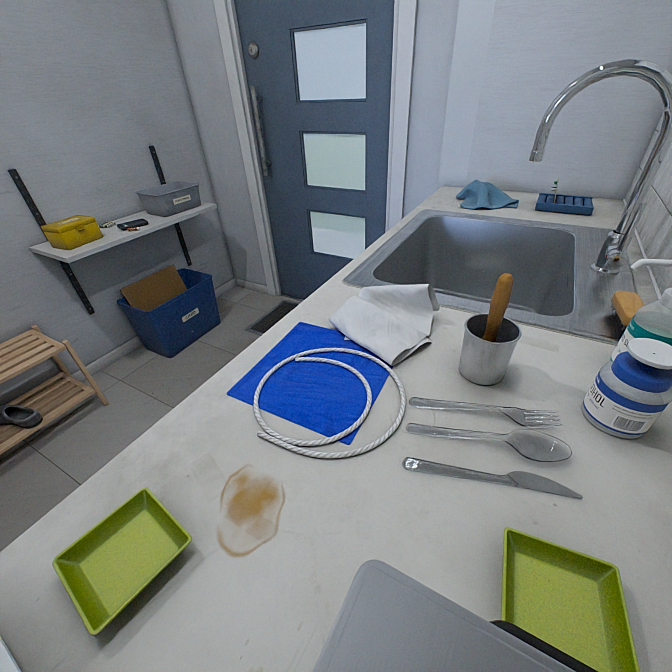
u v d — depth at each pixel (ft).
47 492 4.399
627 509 1.093
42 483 4.505
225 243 8.181
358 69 4.984
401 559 1.004
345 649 0.362
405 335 1.774
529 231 3.221
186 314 6.513
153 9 5.568
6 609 0.943
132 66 5.518
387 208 5.771
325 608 0.917
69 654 0.861
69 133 5.033
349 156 5.740
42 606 0.945
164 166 6.401
